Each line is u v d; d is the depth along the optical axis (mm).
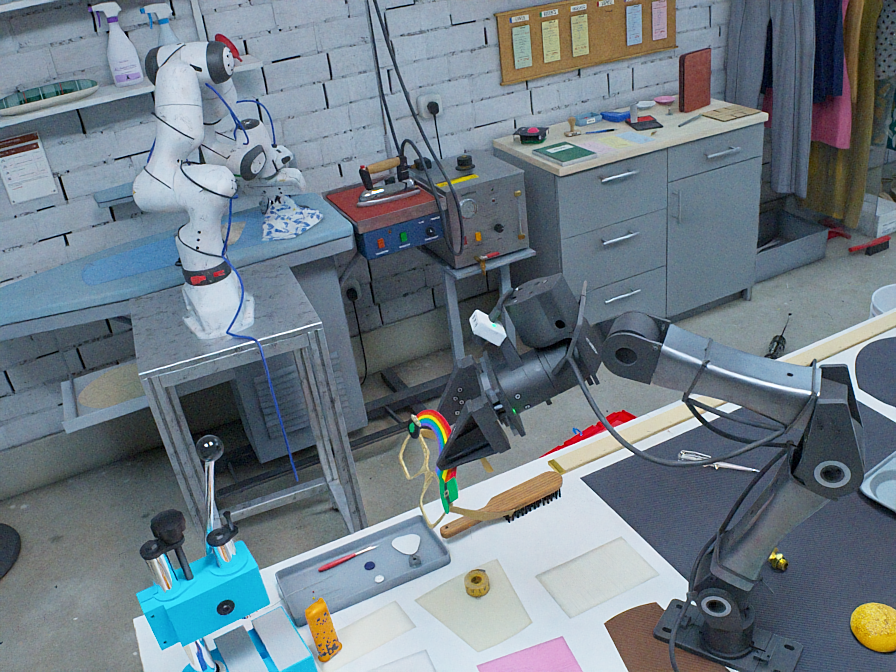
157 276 2398
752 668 1050
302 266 2675
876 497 1298
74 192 2726
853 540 1234
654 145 3076
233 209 2995
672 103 3524
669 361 876
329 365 2049
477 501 1422
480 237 2909
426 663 1135
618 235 3206
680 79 3316
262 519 2797
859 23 3236
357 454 3061
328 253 2582
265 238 2549
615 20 3345
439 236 2759
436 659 1140
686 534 1292
